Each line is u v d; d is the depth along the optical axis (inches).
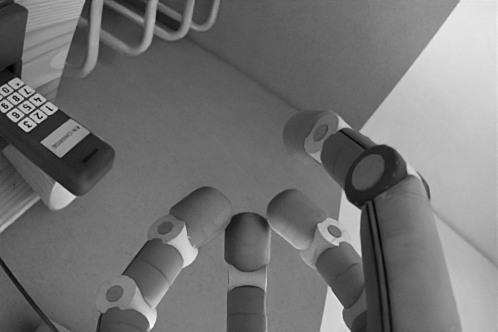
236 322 5.79
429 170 41.49
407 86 37.72
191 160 26.02
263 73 41.97
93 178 10.23
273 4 37.67
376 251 2.93
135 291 4.68
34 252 14.87
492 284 39.42
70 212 17.61
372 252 2.97
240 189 26.55
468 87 35.34
